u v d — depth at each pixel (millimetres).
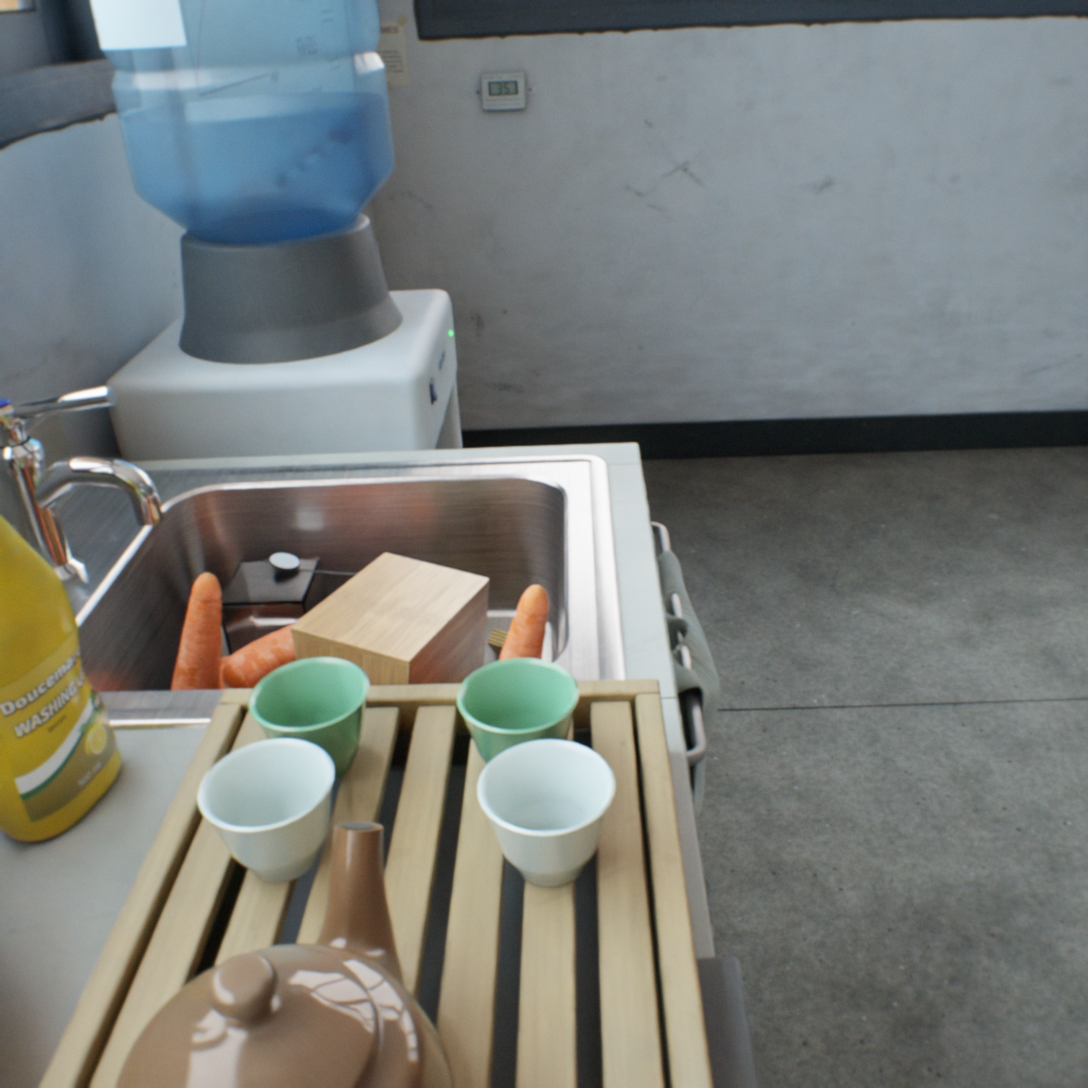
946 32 2405
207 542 945
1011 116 2495
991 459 2871
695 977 396
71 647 537
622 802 490
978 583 2300
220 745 533
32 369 949
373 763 523
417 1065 297
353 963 325
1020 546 2437
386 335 1083
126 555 824
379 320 1078
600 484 893
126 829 550
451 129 2536
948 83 2461
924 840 1630
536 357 2830
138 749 610
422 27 2423
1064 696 1931
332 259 1020
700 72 2461
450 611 764
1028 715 1888
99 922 494
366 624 735
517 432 2929
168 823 483
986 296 2722
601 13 2402
